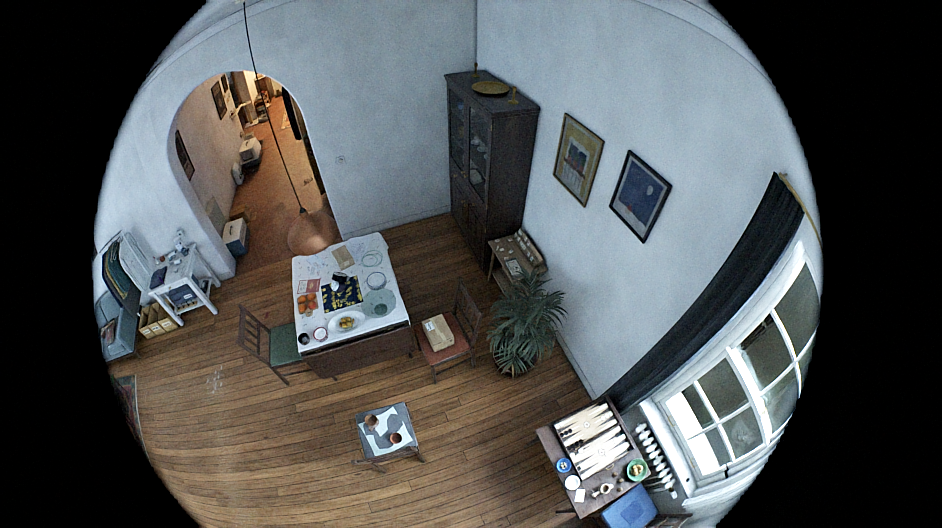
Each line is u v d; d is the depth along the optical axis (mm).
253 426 2575
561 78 1935
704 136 1115
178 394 2652
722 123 986
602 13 1328
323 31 2239
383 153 3446
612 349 2324
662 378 1672
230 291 3619
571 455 1902
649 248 1712
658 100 1291
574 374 2963
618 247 1984
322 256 2961
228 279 3744
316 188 4904
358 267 2868
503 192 2851
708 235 1274
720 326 1187
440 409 2788
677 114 1216
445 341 2588
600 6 1309
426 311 3455
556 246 2751
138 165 2088
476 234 3448
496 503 2236
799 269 810
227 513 1882
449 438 2616
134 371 2684
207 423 2507
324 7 2062
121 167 1893
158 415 2399
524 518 2133
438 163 3814
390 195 3899
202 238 3171
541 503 2210
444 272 3785
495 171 2642
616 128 1657
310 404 2778
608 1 1234
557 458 1910
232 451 2367
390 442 2168
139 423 2183
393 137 3347
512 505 2217
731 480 1094
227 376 2889
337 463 2434
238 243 3864
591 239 2246
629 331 2077
